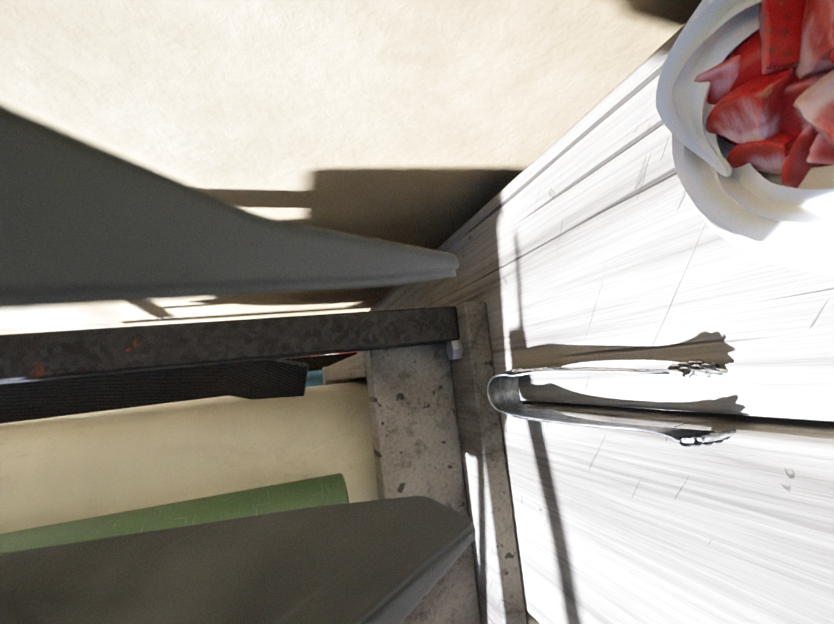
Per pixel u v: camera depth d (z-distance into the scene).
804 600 0.115
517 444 0.255
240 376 0.345
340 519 0.068
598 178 0.177
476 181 0.267
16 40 0.130
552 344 0.215
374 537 0.063
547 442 0.225
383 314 0.272
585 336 0.191
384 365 0.290
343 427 0.314
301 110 0.178
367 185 0.256
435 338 0.280
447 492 0.290
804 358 0.111
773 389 0.119
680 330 0.145
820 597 0.111
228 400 0.356
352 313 0.267
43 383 0.309
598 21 0.147
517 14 0.140
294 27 0.136
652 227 0.153
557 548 0.223
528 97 0.186
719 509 0.136
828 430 0.112
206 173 0.221
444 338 0.282
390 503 0.071
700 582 0.145
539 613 0.245
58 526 0.217
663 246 0.149
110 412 0.336
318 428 0.310
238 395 0.352
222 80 0.156
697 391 0.141
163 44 0.137
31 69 0.142
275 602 0.053
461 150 0.226
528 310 0.234
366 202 0.281
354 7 0.131
